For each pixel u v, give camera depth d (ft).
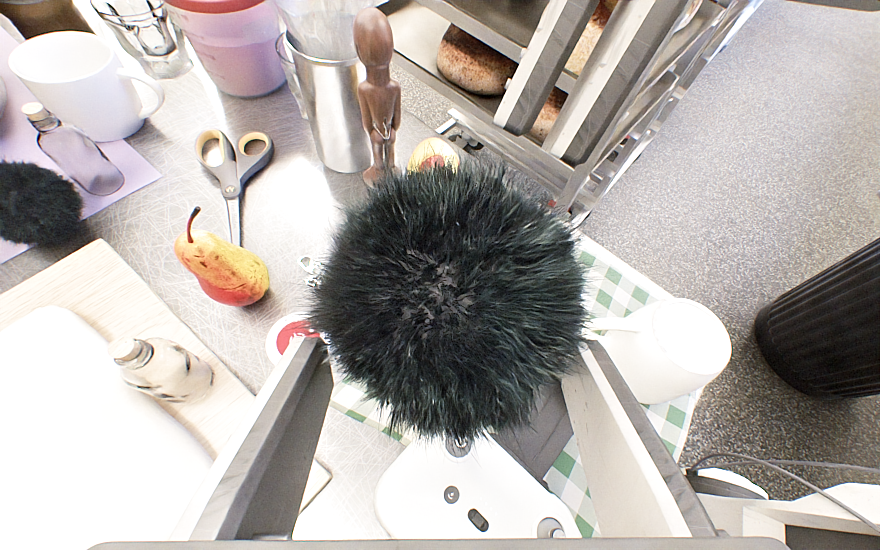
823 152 6.721
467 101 2.671
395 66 6.396
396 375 0.302
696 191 5.873
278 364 0.324
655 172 5.960
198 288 1.298
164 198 1.444
